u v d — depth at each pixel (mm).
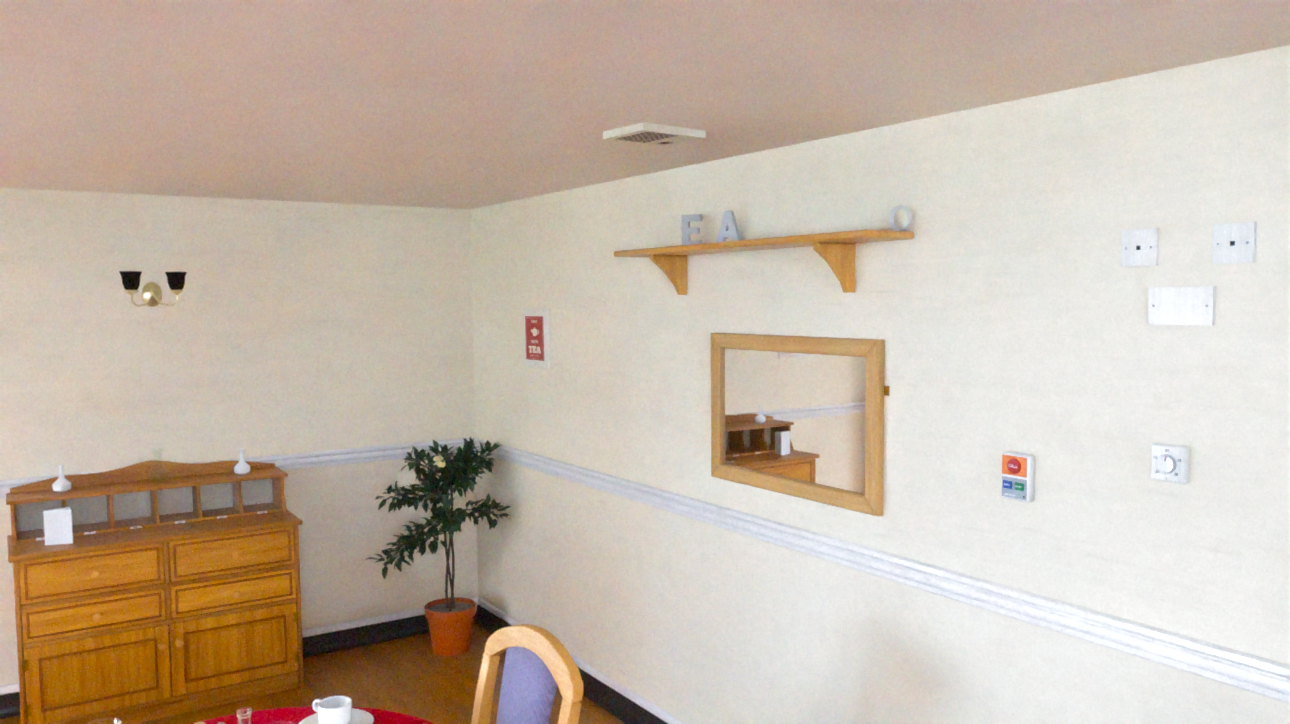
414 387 5398
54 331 4452
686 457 3873
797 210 3274
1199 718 2232
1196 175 2184
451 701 4542
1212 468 2183
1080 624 2449
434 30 1856
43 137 3015
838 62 2135
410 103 2541
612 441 4341
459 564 5600
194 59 2063
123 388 4617
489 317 5374
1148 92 2266
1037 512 2561
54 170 3764
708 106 2613
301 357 5057
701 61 2116
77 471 4532
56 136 2999
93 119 2726
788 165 3301
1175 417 2247
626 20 1800
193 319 4767
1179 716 2271
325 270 5100
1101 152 2368
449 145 3235
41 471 4453
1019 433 2595
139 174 3901
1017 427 2600
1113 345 2365
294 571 4654
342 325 5164
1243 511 2133
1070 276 2452
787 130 2998
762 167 3413
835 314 3147
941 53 2064
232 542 4490
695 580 3860
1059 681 2529
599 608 4505
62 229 4448
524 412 5064
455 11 1735
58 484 4360
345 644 5256
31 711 4094
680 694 3983
